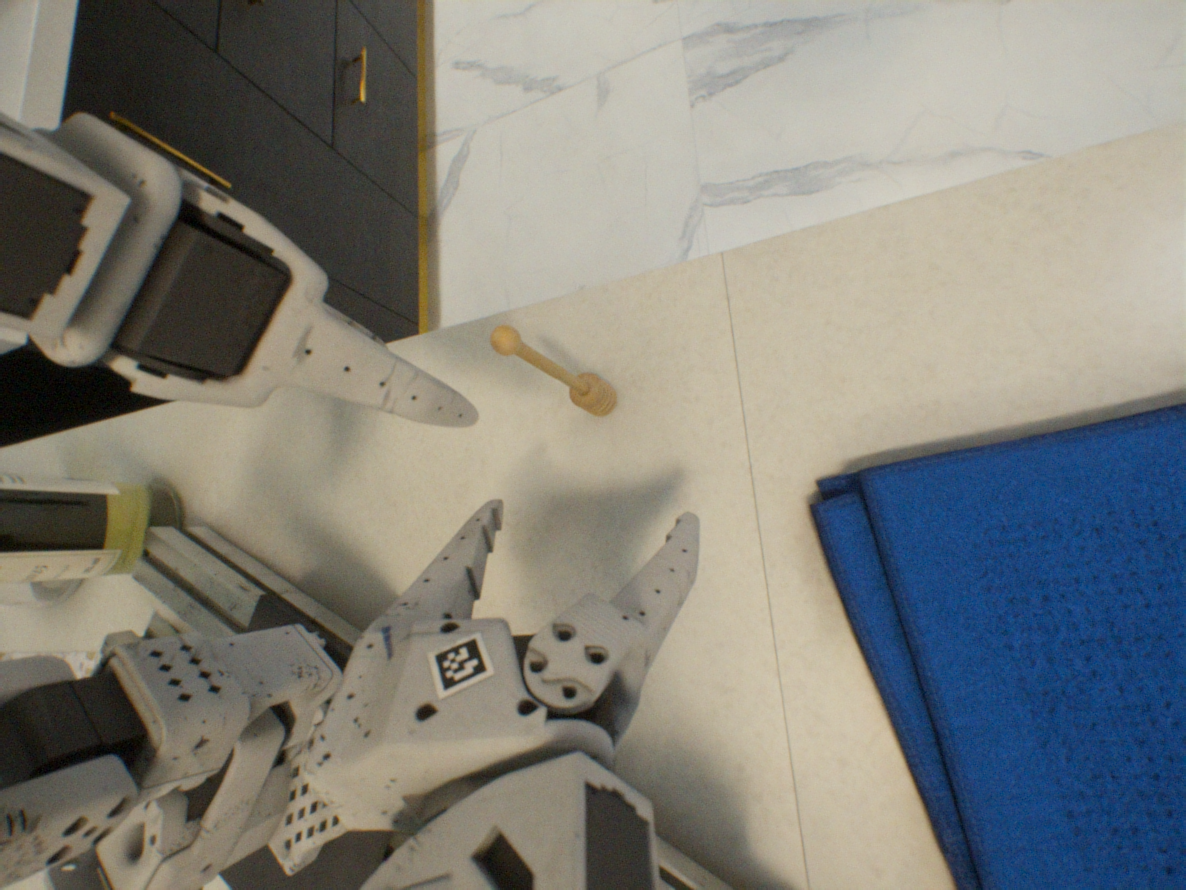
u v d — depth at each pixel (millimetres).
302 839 249
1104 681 181
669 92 1364
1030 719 186
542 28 1573
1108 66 997
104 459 481
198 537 386
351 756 103
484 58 1648
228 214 108
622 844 90
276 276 120
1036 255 226
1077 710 182
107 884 215
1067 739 182
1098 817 176
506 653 114
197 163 921
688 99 1338
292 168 1110
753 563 249
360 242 1266
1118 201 218
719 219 1251
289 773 258
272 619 302
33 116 702
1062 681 185
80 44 785
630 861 90
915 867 208
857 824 217
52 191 83
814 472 245
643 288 296
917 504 208
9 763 155
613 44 1460
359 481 356
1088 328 214
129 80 840
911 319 240
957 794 188
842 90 1187
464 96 1655
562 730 100
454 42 1713
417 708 104
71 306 91
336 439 371
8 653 487
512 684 108
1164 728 174
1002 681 190
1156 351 205
